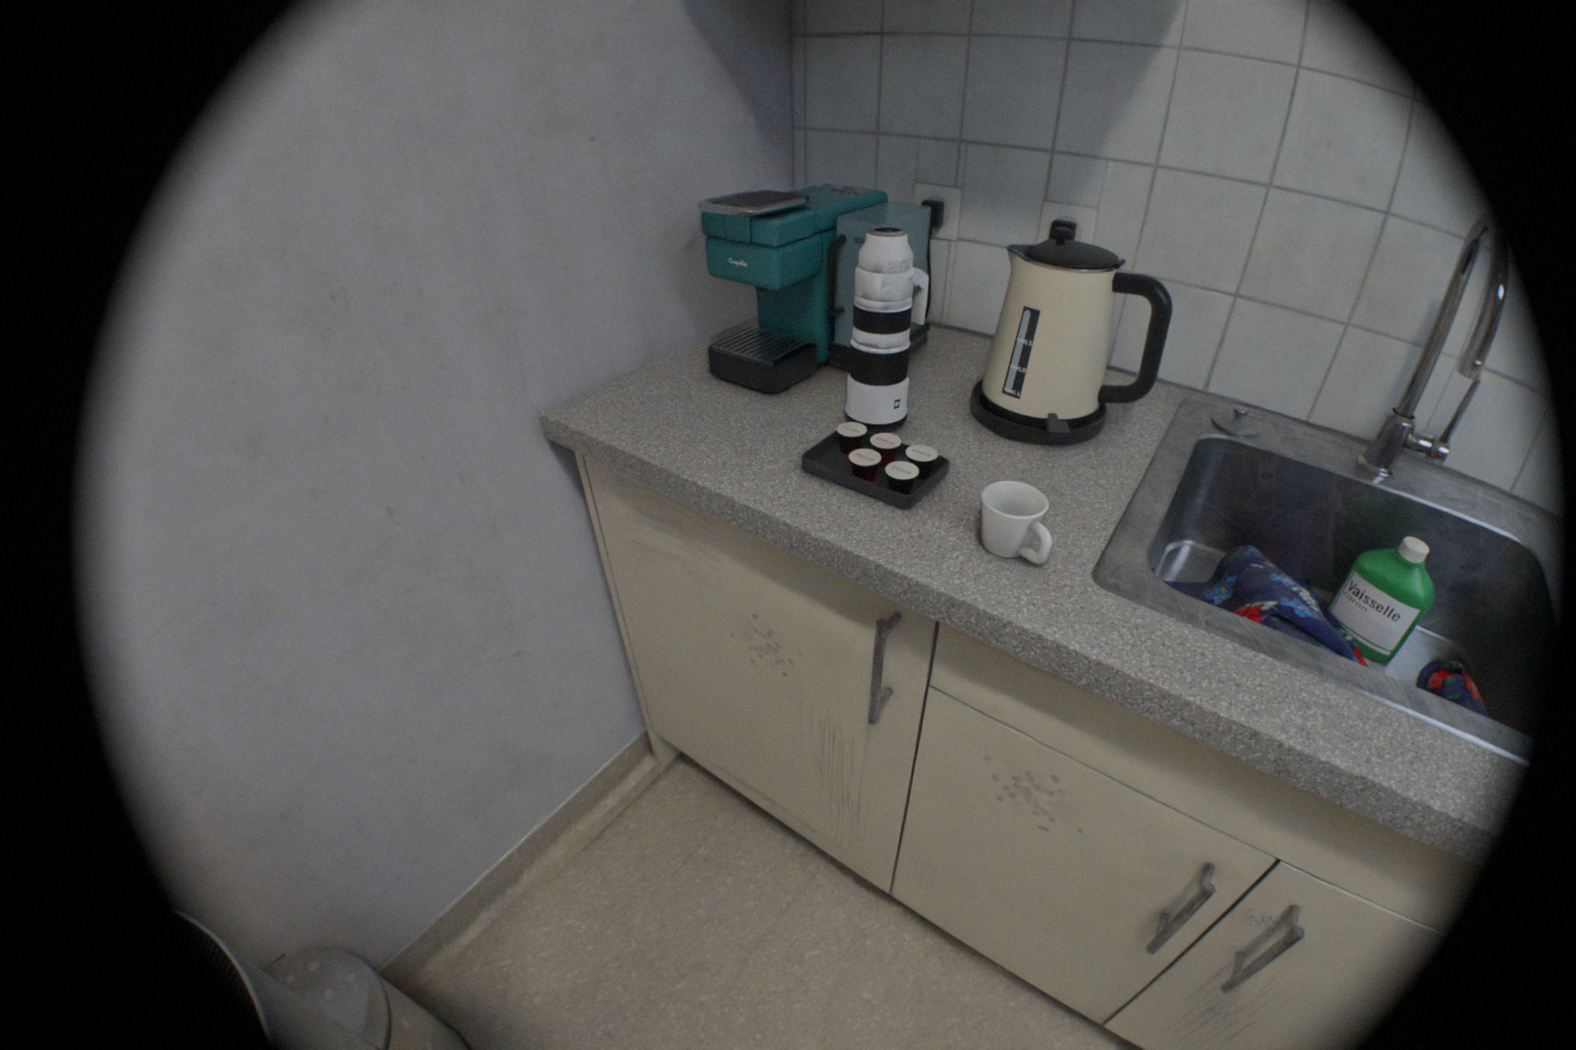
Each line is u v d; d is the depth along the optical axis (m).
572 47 0.747
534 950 1.136
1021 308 0.764
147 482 0.544
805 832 1.163
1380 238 0.714
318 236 0.606
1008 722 0.695
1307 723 0.475
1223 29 0.700
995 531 0.618
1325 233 0.750
